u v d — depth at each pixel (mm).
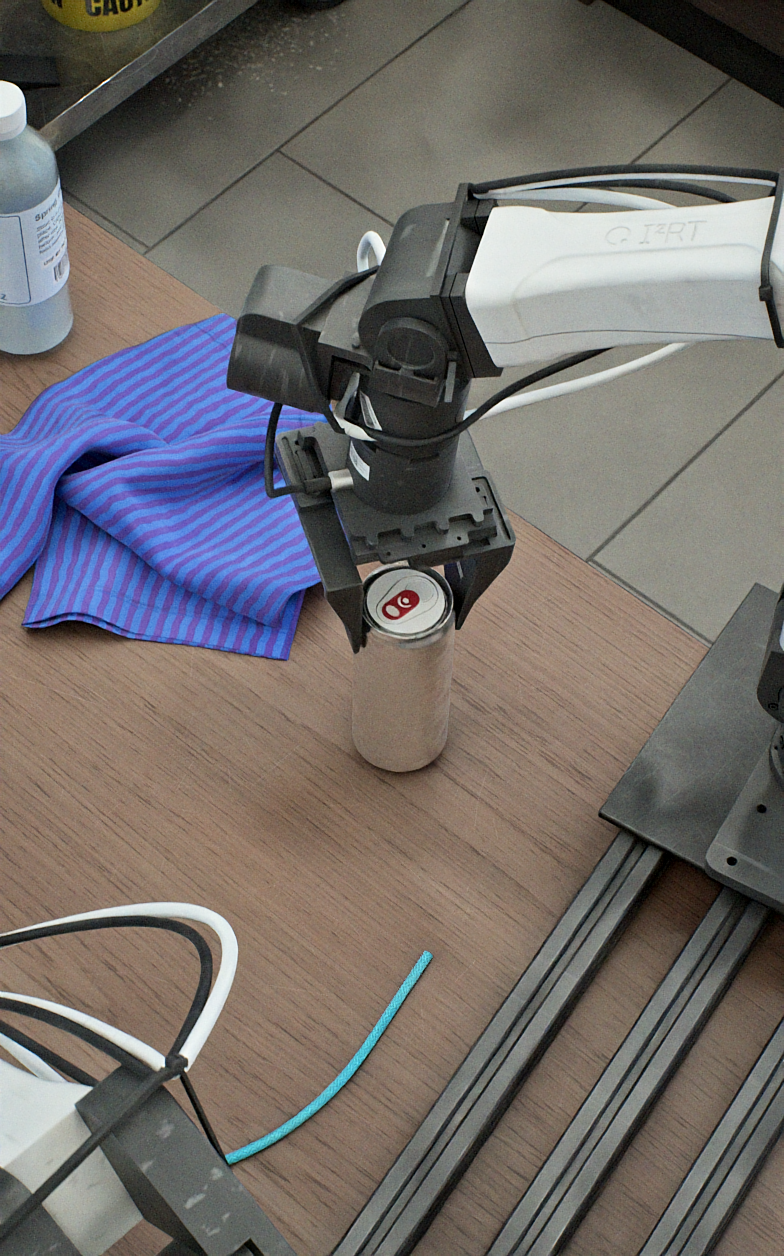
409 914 1521
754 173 1214
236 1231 935
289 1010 1485
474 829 1554
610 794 1528
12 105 1588
